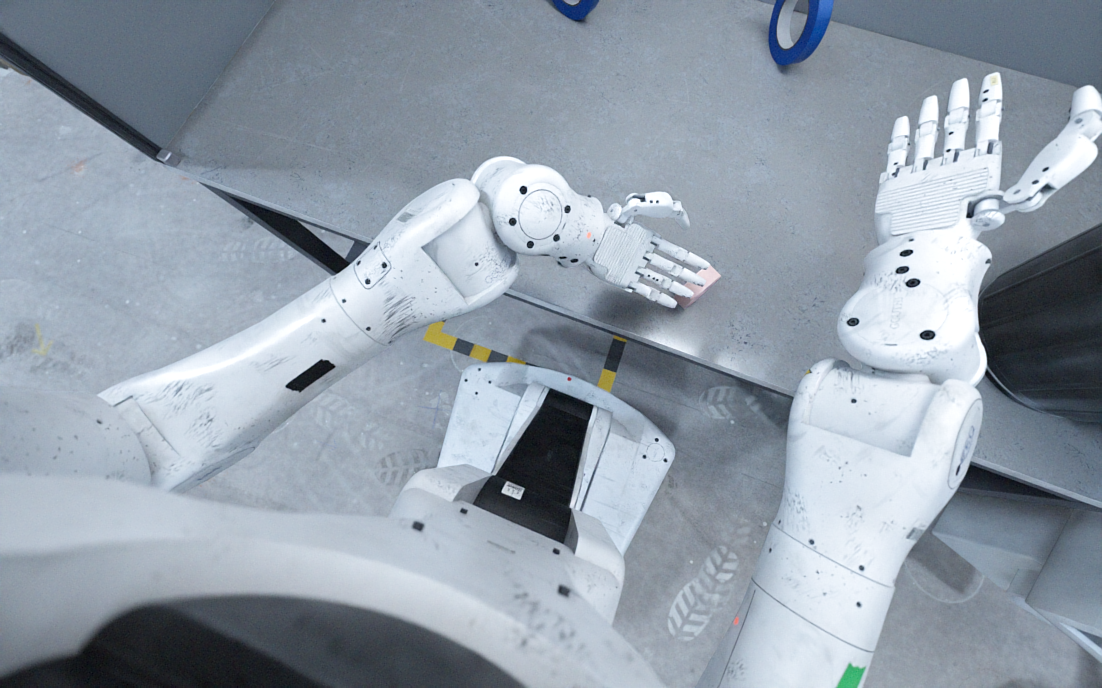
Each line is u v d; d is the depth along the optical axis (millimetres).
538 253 347
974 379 290
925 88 678
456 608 118
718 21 717
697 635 1102
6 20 463
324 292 316
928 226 315
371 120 665
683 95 676
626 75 687
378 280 311
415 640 98
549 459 583
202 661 72
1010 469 523
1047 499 618
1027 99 671
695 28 713
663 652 1092
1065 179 263
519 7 727
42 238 1415
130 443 246
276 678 71
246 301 1353
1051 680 1073
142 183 1470
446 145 652
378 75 689
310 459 1223
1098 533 784
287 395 320
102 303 1353
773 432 1238
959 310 251
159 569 81
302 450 1229
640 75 687
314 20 721
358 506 1188
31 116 1547
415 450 1228
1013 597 979
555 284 591
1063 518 920
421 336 1320
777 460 1217
